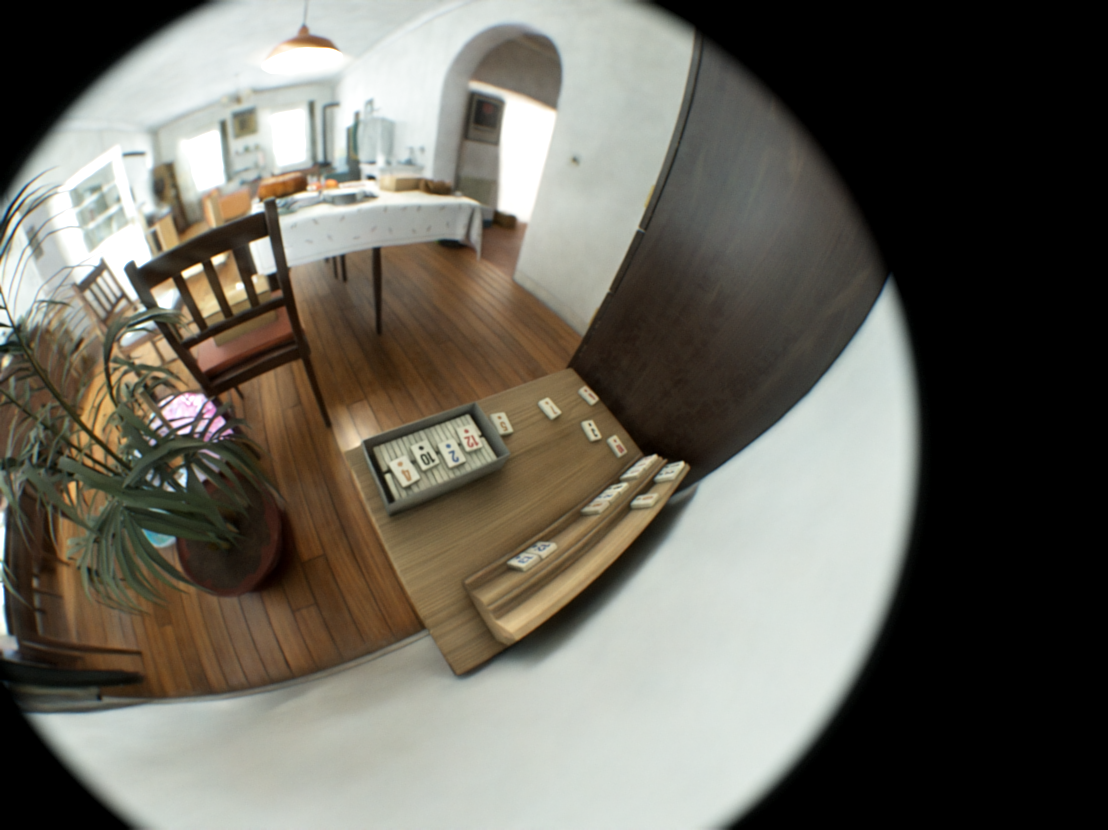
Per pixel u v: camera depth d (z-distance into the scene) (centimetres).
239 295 70.4
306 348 83.4
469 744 13.0
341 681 49.1
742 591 9.0
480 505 40.4
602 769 5.1
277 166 408.7
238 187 389.2
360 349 145.1
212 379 72.1
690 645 9.5
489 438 43.7
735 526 16.1
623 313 43.1
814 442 9.1
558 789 5.1
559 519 39.9
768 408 21.6
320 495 101.3
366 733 19.7
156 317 25.5
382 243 101.8
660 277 32.5
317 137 383.7
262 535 72.1
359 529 96.2
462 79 118.5
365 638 76.1
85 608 46.7
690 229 22.7
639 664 12.0
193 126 182.6
